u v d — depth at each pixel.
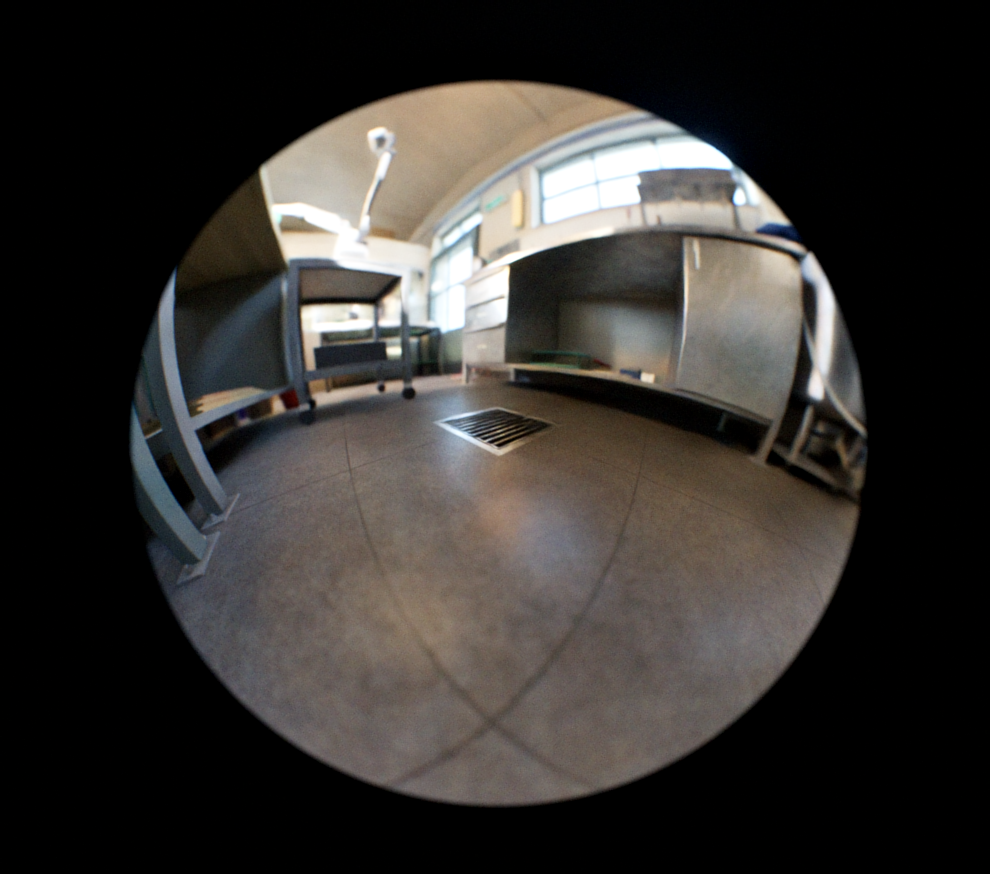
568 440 0.445
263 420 0.645
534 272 0.905
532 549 0.174
